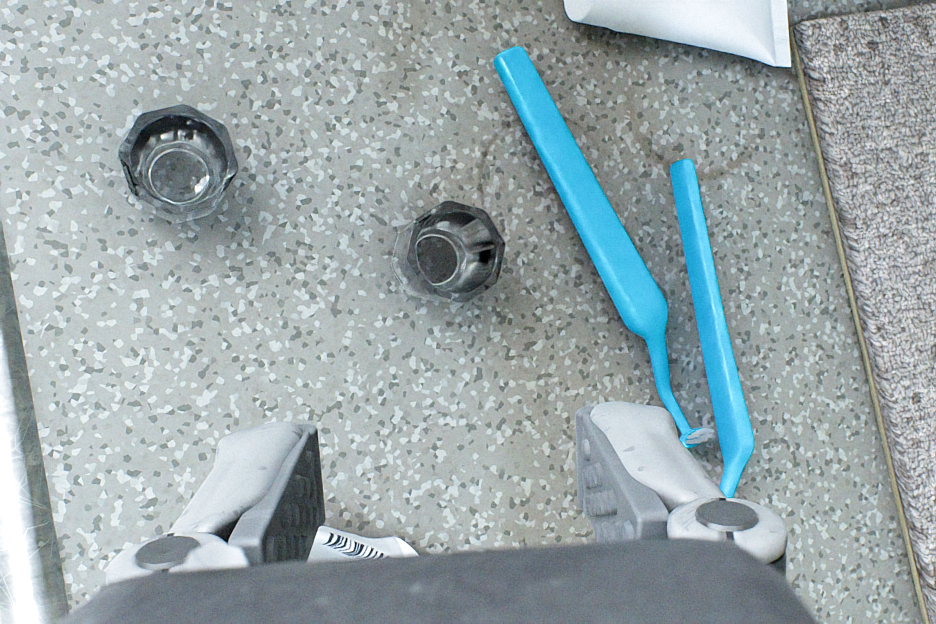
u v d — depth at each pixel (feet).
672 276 1.164
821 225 1.245
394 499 1.030
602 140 1.145
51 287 0.931
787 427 1.205
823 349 1.232
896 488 1.244
